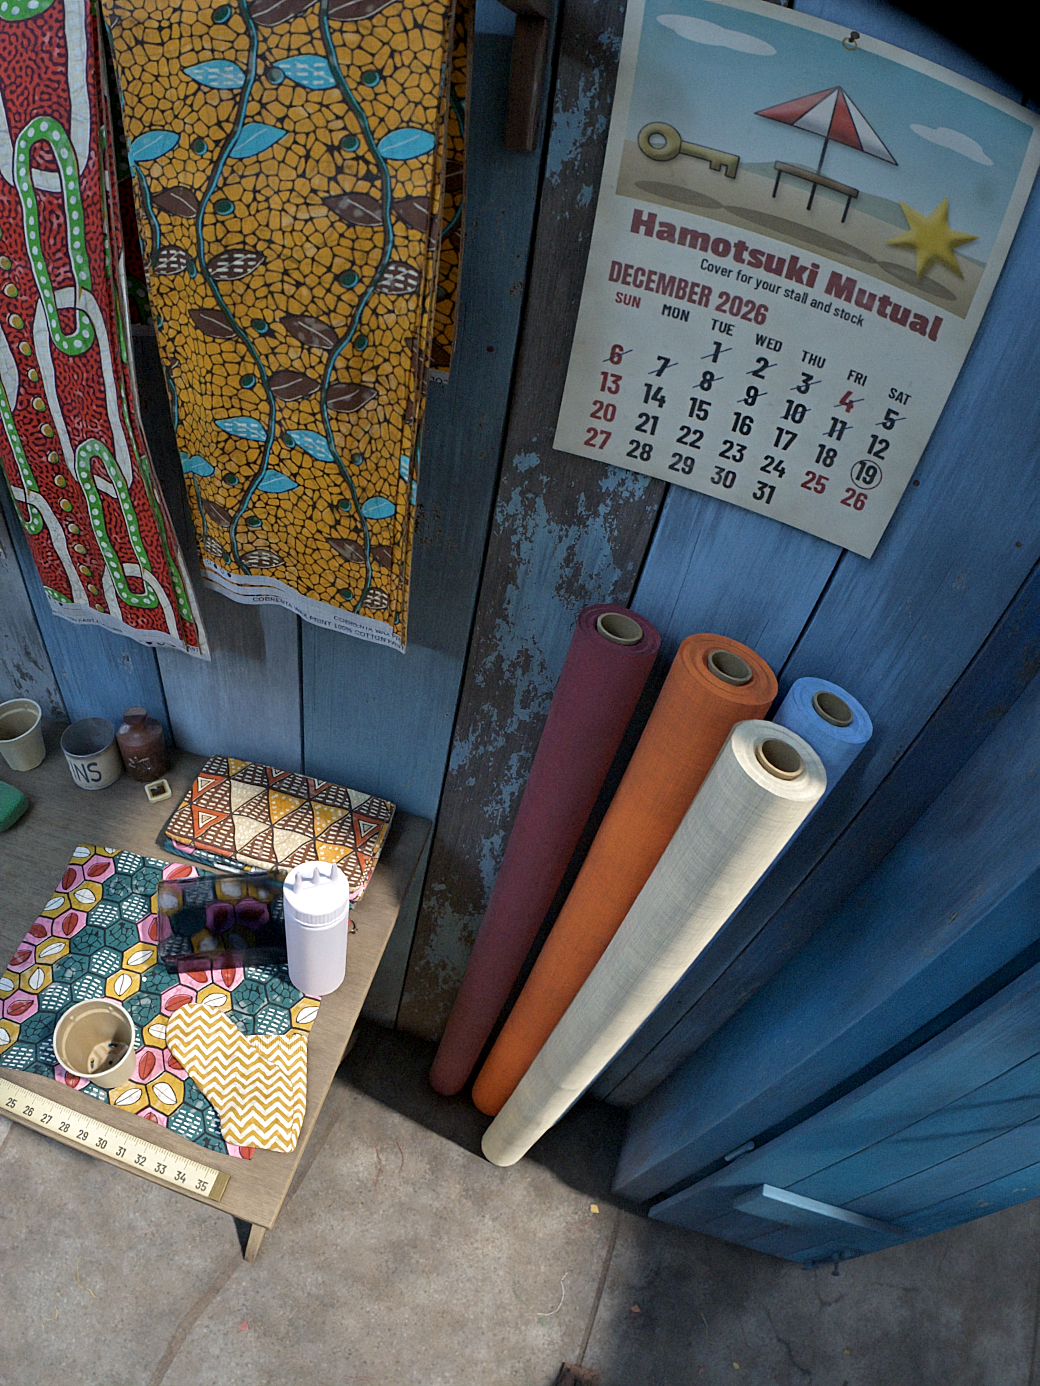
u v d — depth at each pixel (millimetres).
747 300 385
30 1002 947
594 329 457
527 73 285
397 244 377
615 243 389
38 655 1063
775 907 946
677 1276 1469
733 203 324
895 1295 1412
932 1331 1363
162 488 747
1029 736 516
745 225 335
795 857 859
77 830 1075
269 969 968
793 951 1001
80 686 1095
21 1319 1434
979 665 540
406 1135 1626
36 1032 928
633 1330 1421
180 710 1071
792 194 298
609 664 639
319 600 701
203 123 323
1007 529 426
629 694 669
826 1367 1352
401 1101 1662
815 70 208
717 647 642
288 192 362
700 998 1195
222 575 732
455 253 410
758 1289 1445
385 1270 1494
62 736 1063
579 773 768
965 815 617
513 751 914
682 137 296
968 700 576
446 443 606
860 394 403
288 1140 844
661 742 694
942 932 624
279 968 969
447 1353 1415
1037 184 191
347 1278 1487
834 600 572
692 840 663
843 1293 1426
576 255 413
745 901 834
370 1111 1651
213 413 551
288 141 327
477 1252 1509
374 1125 1637
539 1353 1409
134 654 998
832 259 326
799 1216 1164
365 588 667
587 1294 1461
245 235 402
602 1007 935
